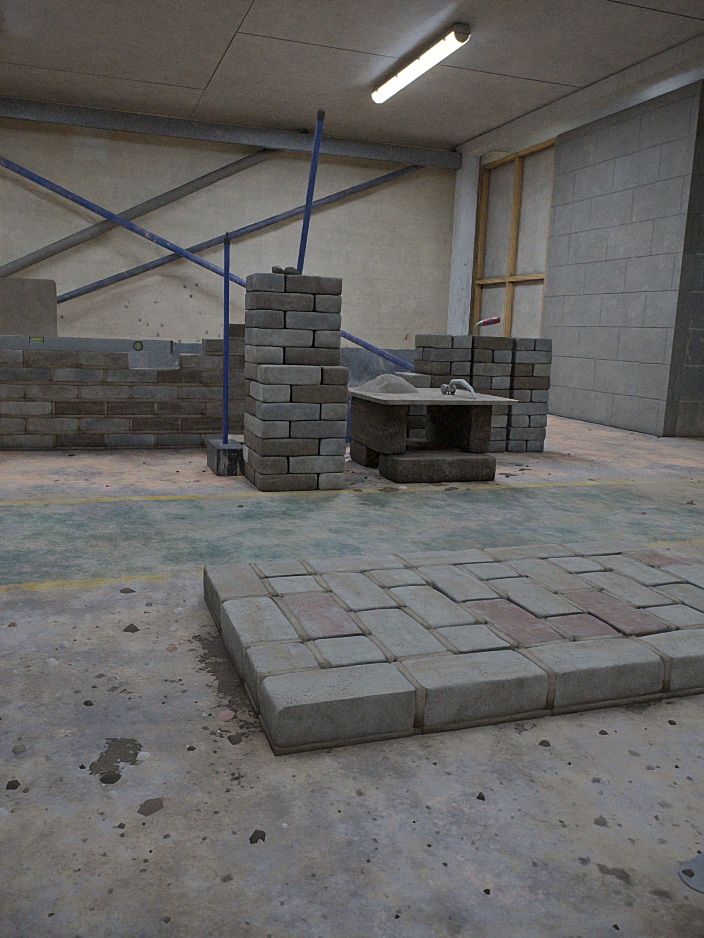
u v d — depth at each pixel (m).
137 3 4.065
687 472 3.580
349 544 2.164
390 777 1.041
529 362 3.925
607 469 3.579
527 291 6.453
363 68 4.934
